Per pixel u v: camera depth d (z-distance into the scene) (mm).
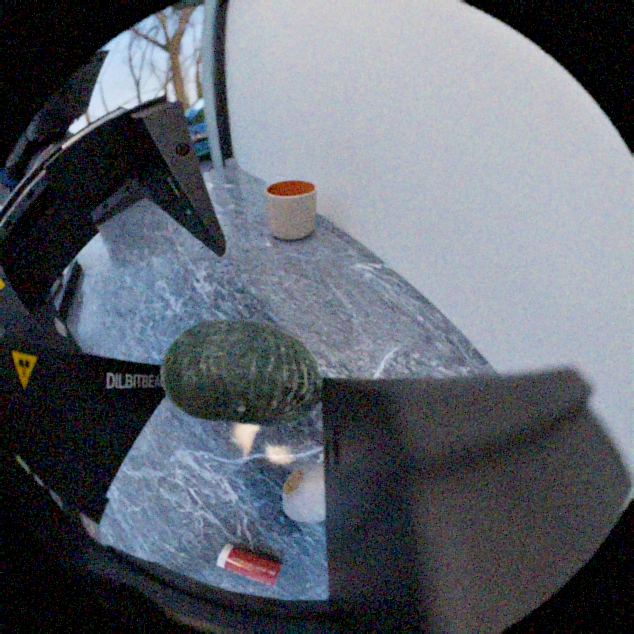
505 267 161
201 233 102
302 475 130
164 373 71
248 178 531
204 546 108
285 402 76
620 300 51
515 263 149
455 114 109
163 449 158
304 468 139
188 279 285
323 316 254
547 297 129
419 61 83
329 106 211
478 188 144
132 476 133
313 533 129
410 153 180
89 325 231
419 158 175
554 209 88
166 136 59
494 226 151
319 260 310
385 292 280
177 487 139
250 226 364
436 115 125
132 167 77
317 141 278
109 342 218
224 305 259
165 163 67
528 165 87
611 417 60
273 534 127
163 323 240
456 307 240
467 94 83
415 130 155
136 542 86
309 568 107
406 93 127
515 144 85
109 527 83
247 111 374
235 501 141
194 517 125
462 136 121
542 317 141
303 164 343
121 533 86
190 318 246
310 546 122
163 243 344
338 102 196
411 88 118
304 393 82
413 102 130
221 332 74
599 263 65
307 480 124
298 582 97
